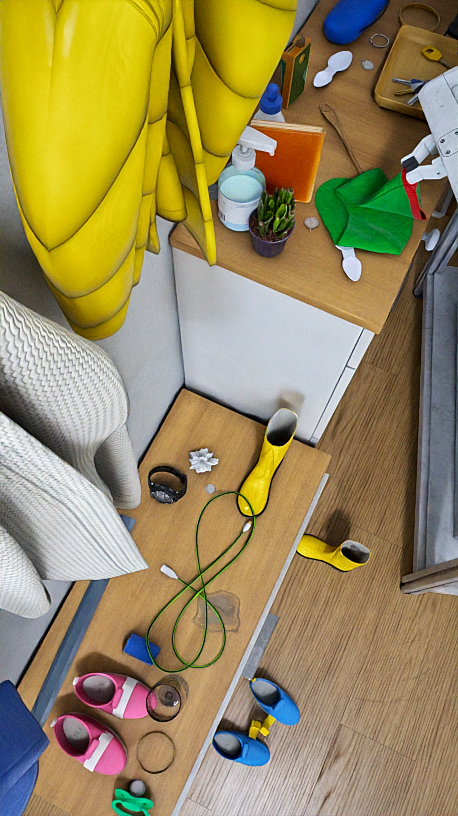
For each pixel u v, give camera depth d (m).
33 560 0.521
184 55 0.404
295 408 1.158
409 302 1.896
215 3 0.442
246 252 0.823
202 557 1.180
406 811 1.411
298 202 0.854
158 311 0.968
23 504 0.418
